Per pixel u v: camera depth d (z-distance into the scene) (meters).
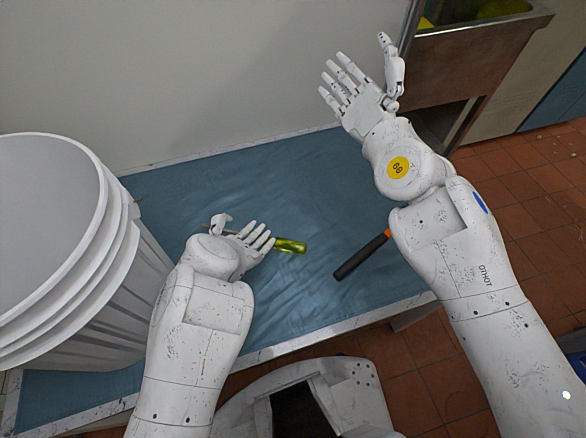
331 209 0.761
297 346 0.583
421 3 0.685
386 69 0.395
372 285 0.649
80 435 1.077
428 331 1.274
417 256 0.330
